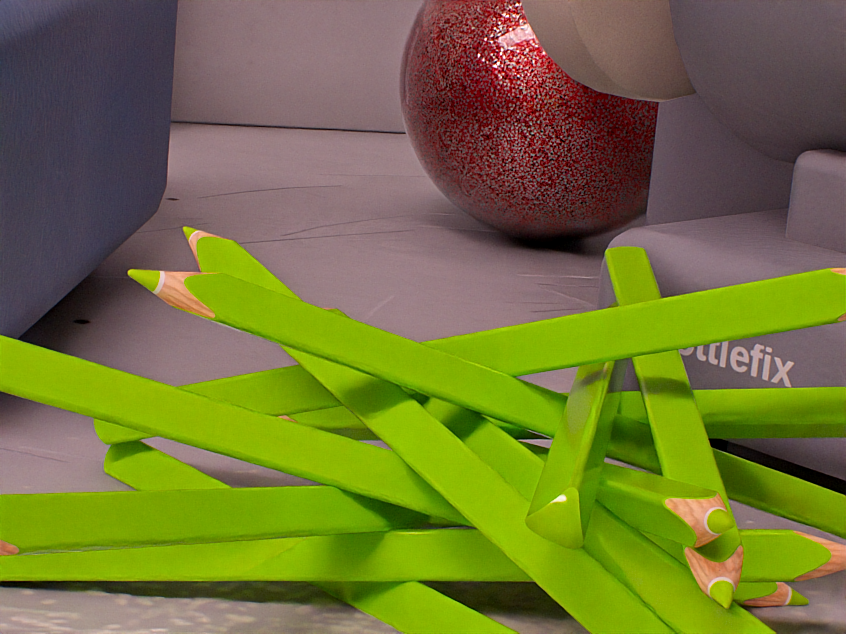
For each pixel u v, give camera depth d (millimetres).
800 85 489
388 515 395
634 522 358
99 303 598
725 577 330
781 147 516
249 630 386
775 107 500
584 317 397
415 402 395
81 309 590
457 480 381
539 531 327
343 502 385
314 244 692
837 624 413
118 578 393
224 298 378
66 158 521
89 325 575
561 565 362
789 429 405
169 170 790
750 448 484
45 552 310
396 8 896
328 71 897
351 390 403
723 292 383
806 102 492
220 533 348
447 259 688
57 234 520
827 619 415
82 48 525
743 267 479
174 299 375
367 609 397
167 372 539
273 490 368
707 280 483
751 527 463
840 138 495
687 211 651
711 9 495
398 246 700
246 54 888
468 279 664
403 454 390
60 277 528
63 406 369
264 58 890
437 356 398
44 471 459
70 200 529
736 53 496
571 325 399
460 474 382
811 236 498
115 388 373
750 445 482
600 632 352
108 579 393
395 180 809
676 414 391
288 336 382
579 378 419
